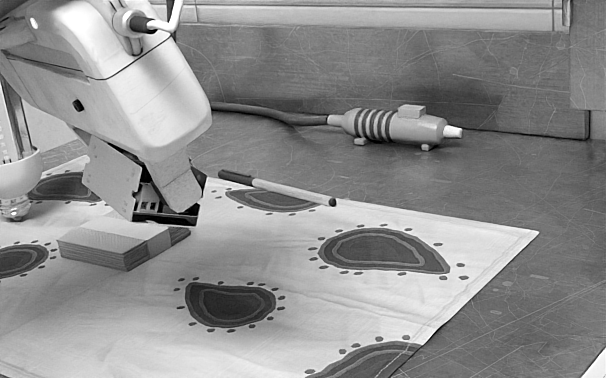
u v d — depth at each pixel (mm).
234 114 1056
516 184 754
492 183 762
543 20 836
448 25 897
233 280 634
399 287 601
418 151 860
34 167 771
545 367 496
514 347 518
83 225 724
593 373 463
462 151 846
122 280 658
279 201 774
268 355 538
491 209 710
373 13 944
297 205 760
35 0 447
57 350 571
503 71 863
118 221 724
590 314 544
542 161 798
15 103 758
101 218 735
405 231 686
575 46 670
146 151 387
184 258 682
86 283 660
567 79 827
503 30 856
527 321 544
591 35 660
